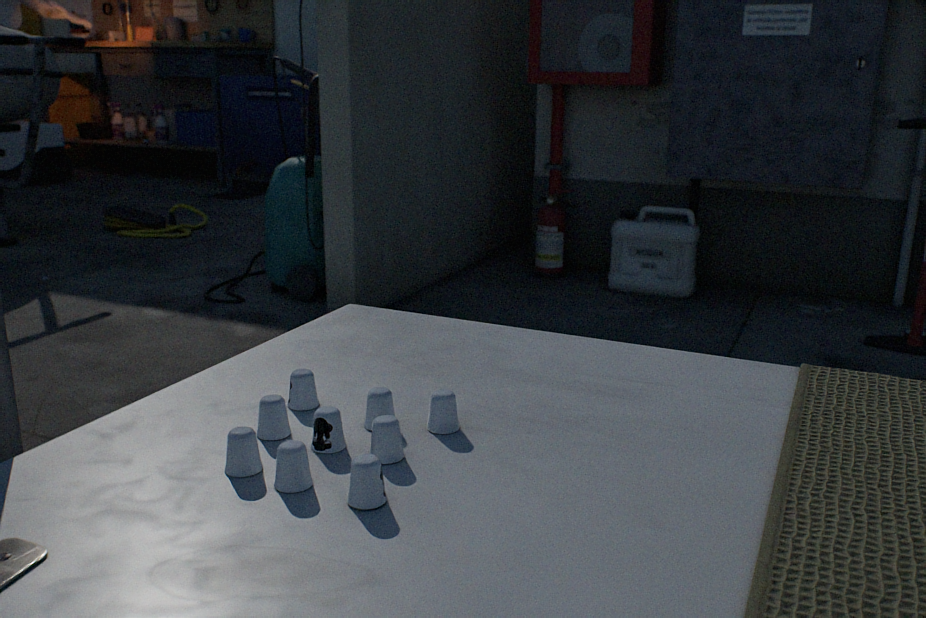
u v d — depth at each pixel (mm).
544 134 3356
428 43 2916
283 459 483
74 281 3174
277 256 2974
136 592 395
